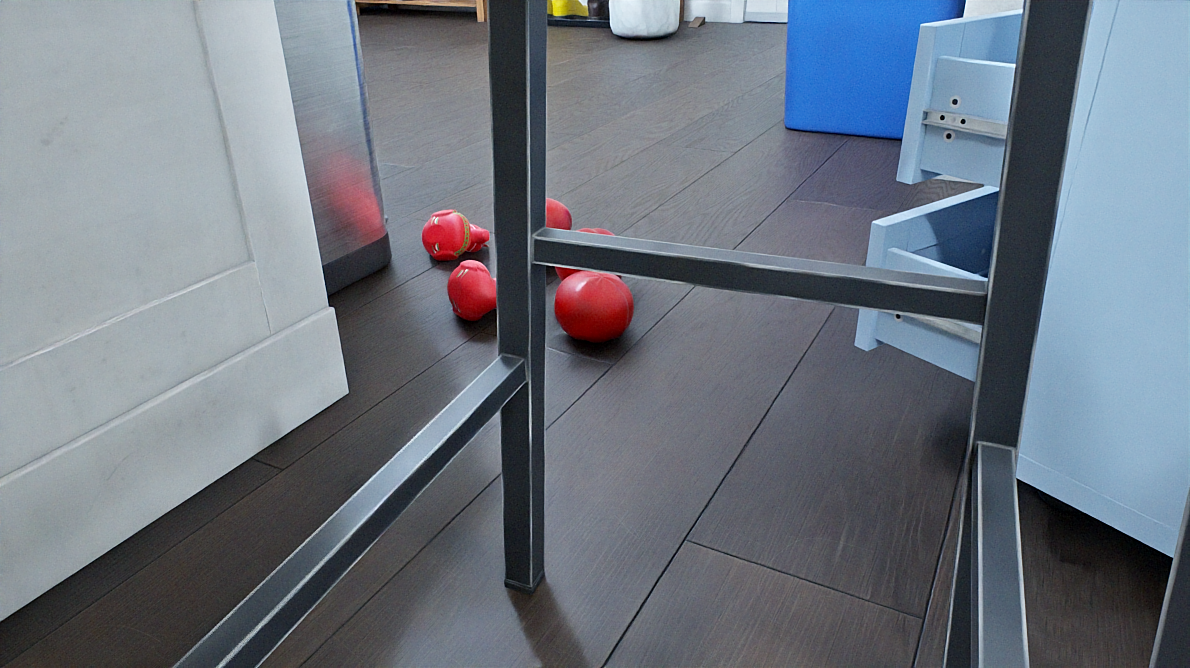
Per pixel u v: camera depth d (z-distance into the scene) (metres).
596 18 3.535
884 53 1.700
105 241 0.631
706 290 1.102
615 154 1.721
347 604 0.615
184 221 0.686
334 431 0.821
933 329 0.721
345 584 0.633
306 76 0.994
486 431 0.814
